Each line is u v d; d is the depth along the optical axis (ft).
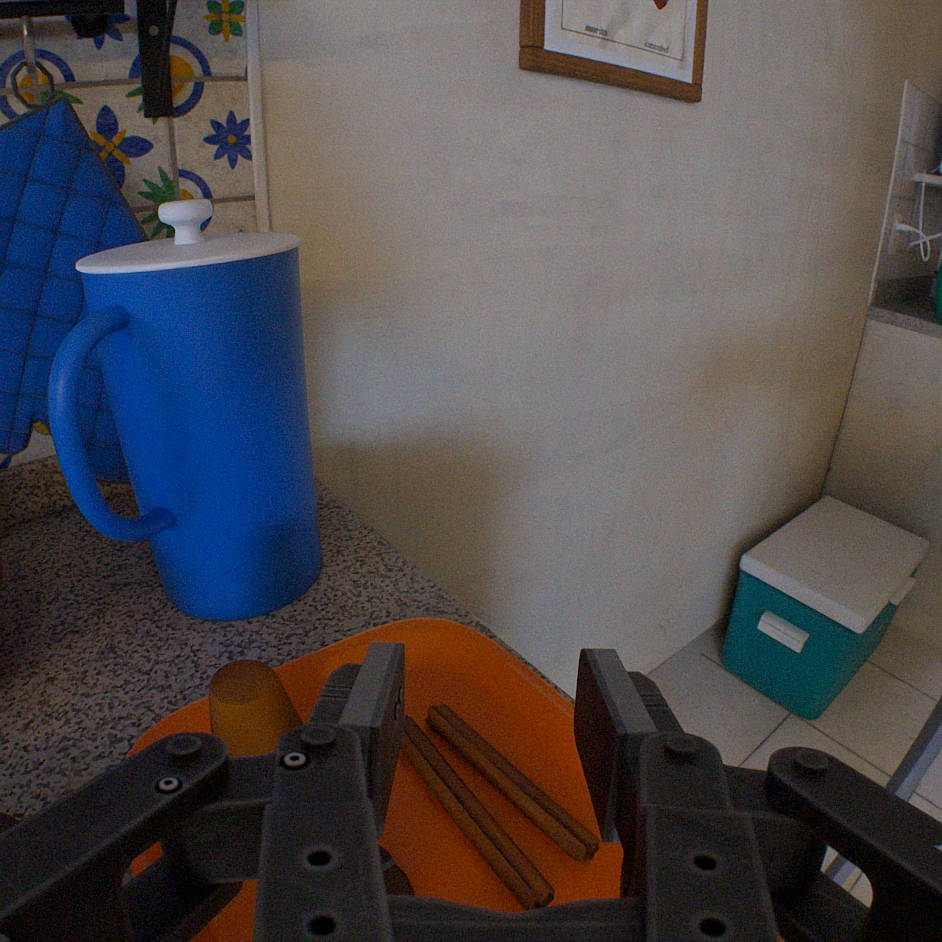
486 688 1.121
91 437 1.448
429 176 2.047
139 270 0.911
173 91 1.447
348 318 2.082
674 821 0.207
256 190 1.699
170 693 1.094
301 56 1.620
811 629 4.349
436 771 0.921
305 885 0.171
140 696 1.080
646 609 4.346
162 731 0.945
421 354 2.328
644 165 2.653
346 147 1.828
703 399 3.729
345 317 2.074
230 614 1.271
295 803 0.215
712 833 0.199
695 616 4.998
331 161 1.819
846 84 3.509
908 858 0.194
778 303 3.907
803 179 3.563
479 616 3.167
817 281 4.178
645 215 2.784
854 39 3.387
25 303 1.236
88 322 0.894
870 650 5.033
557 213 2.458
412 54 1.818
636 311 3.008
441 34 1.843
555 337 2.730
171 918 0.230
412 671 1.163
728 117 2.886
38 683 1.080
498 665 1.129
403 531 2.619
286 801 0.235
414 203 2.056
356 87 1.761
